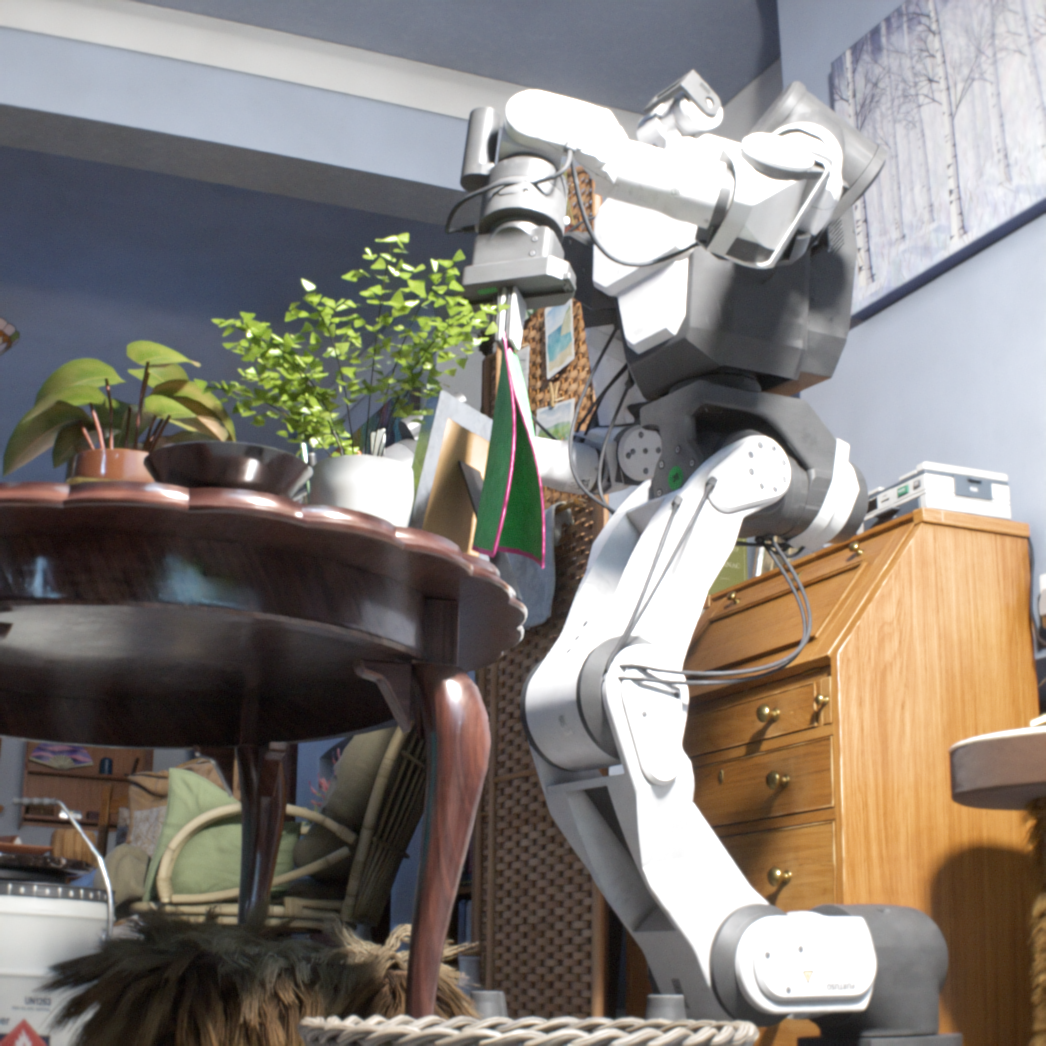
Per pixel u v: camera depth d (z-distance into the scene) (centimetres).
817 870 243.4
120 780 958.9
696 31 405.4
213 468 128.0
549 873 282.4
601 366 232.1
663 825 180.1
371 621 139.4
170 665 184.5
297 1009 150.0
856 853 238.8
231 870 415.8
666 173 169.0
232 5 395.3
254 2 394.1
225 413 162.9
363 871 413.0
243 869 200.9
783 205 171.0
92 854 522.0
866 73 328.3
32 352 623.0
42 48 389.2
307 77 416.0
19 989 276.8
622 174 169.3
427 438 158.5
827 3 352.3
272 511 124.6
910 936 196.7
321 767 641.0
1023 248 281.5
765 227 171.3
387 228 518.6
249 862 200.7
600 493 214.3
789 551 317.8
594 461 229.1
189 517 124.7
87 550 129.0
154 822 620.6
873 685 247.7
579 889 272.9
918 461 303.7
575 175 166.5
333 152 414.9
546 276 159.8
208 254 537.6
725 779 271.8
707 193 168.7
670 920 181.0
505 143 168.1
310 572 134.9
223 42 406.1
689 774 181.0
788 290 204.5
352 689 191.8
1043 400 272.3
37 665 186.5
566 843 278.8
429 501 159.5
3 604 128.7
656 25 403.2
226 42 406.3
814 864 244.3
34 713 205.3
